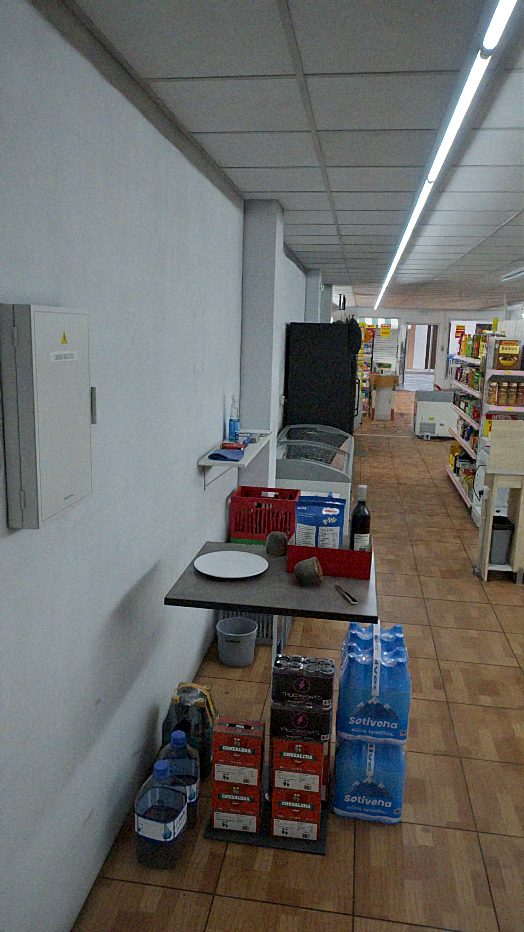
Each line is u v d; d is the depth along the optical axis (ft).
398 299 52.789
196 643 11.601
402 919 6.923
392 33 5.879
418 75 6.778
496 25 5.028
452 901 7.161
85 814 6.901
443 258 23.286
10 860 5.351
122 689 7.837
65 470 5.361
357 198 13.201
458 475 26.221
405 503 23.821
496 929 6.838
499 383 20.807
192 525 10.815
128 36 6.087
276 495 14.083
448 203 13.451
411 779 9.099
